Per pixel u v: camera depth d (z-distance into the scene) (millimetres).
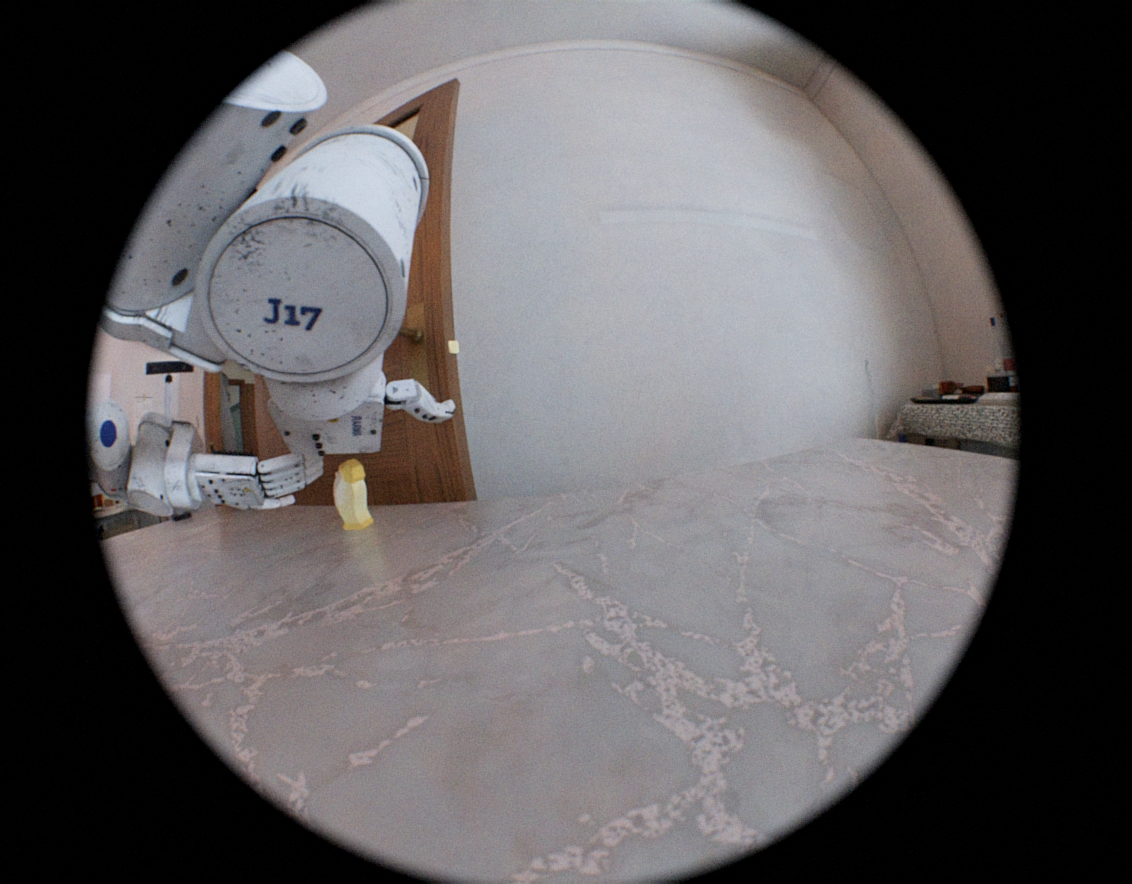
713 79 480
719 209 571
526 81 579
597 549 193
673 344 614
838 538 111
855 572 78
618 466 642
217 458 156
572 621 118
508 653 99
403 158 73
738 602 101
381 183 56
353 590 147
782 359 585
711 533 179
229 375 2335
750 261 575
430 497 491
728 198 564
